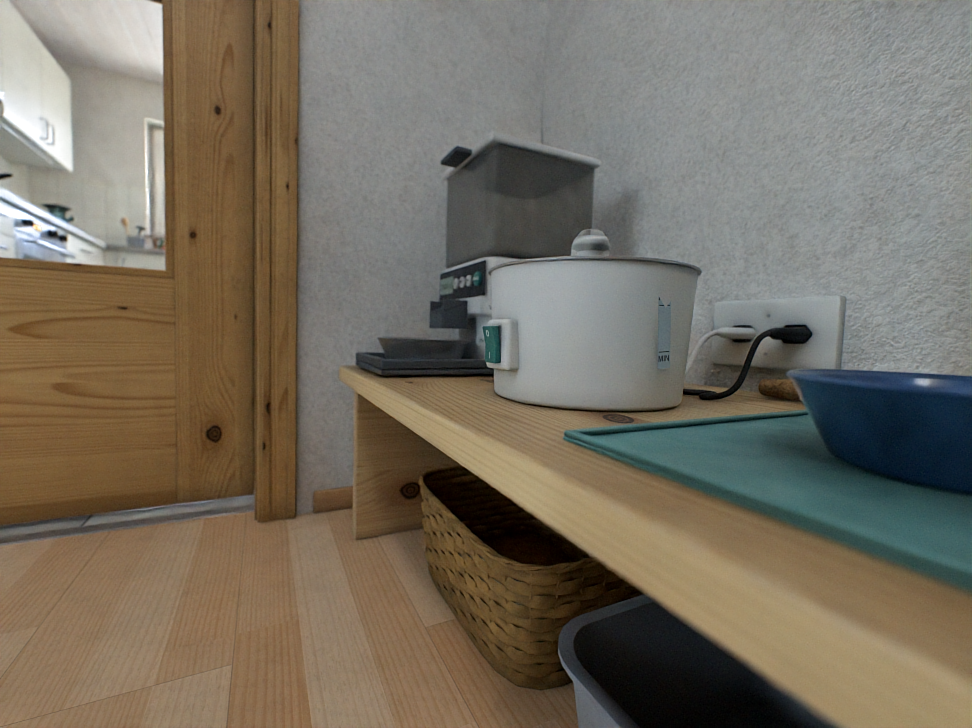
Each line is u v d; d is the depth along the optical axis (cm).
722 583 11.9
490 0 90.1
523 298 36.3
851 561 11.9
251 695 40.4
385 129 82.4
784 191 52.1
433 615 52.7
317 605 53.8
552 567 39.8
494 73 91.6
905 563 11.6
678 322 35.6
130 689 40.6
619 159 76.3
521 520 73.8
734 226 57.6
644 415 33.8
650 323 34.1
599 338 33.8
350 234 80.9
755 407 39.9
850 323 46.2
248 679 42.2
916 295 41.5
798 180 50.7
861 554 12.3
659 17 68.6
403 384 48.8
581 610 42.1
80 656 44.4
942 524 14.0
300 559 64.5
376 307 83.9
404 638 48.5
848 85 46.4
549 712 39.6
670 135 66.7
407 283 86.3
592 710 27.0
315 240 78.3
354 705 39.7
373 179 82.1
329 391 81.1
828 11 48.1
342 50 78.1
